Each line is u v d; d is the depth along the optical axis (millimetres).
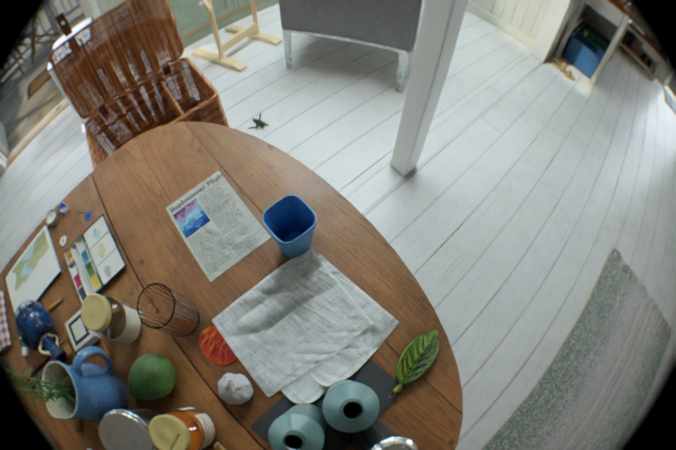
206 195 591
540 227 1399
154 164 624
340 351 471
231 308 495
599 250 1343
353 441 390
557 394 1037
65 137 1654
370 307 505
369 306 506
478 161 1555
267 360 464
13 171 1548
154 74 897
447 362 468
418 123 1186
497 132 1651
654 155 1706
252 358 465
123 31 722
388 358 472
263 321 489
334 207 585
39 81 2047
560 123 1729
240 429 413
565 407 1001
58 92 1911
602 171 1577
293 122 1639
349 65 1855
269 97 1724
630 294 1217
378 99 1723
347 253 548
